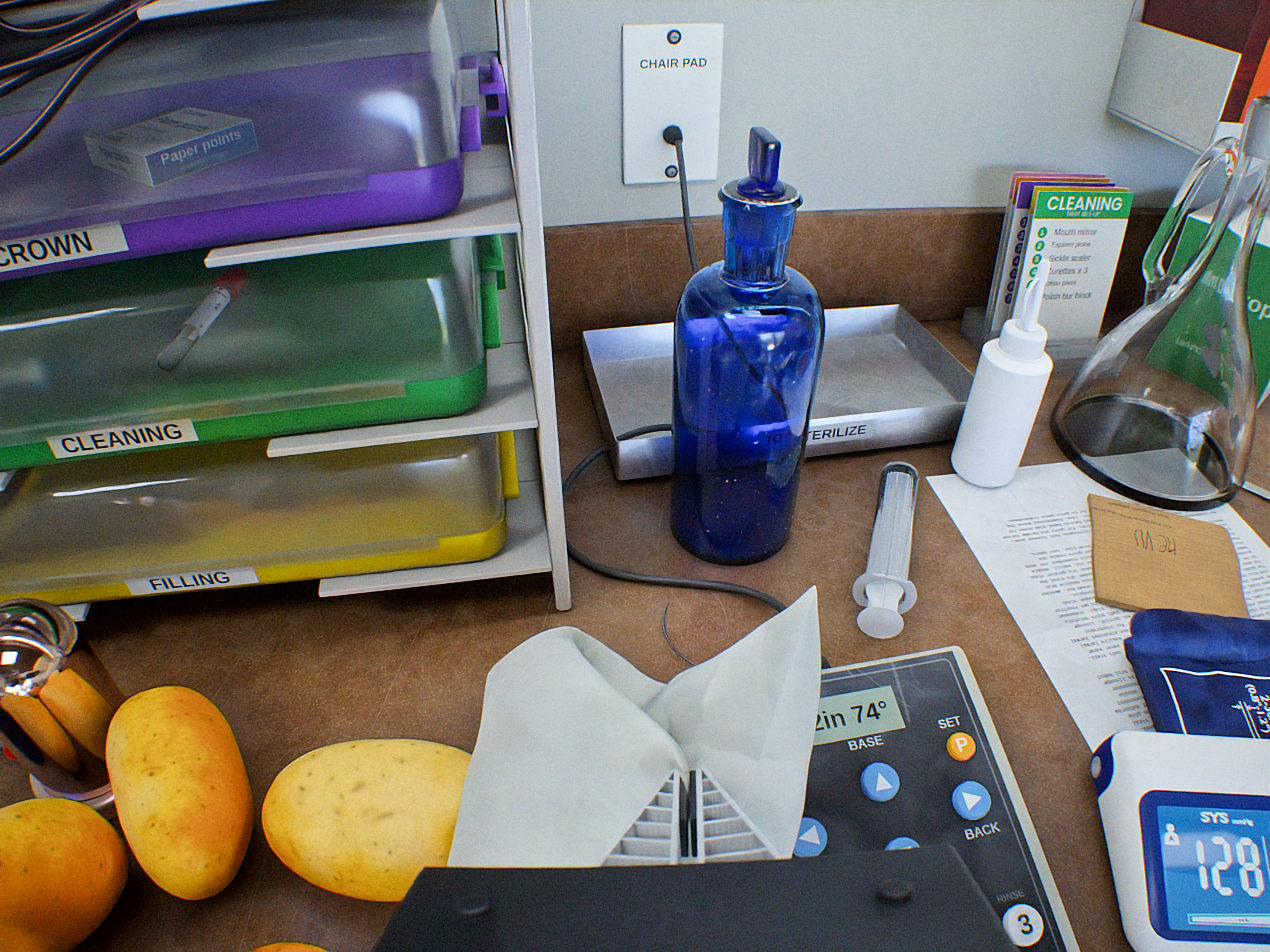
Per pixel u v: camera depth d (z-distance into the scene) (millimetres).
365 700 383
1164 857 288
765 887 138
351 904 303
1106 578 433
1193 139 503
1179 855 288
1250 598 423
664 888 141
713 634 416
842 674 344
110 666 393
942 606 428
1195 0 531
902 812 306
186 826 272
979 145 594
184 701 310
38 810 257
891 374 601
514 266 469
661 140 552
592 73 518
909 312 668
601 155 557
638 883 143
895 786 309
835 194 604
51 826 253
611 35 504
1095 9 532
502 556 410
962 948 113
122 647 403
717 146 561
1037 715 371
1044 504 491
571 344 635
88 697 303
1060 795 337
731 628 419
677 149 534
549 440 355
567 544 461
